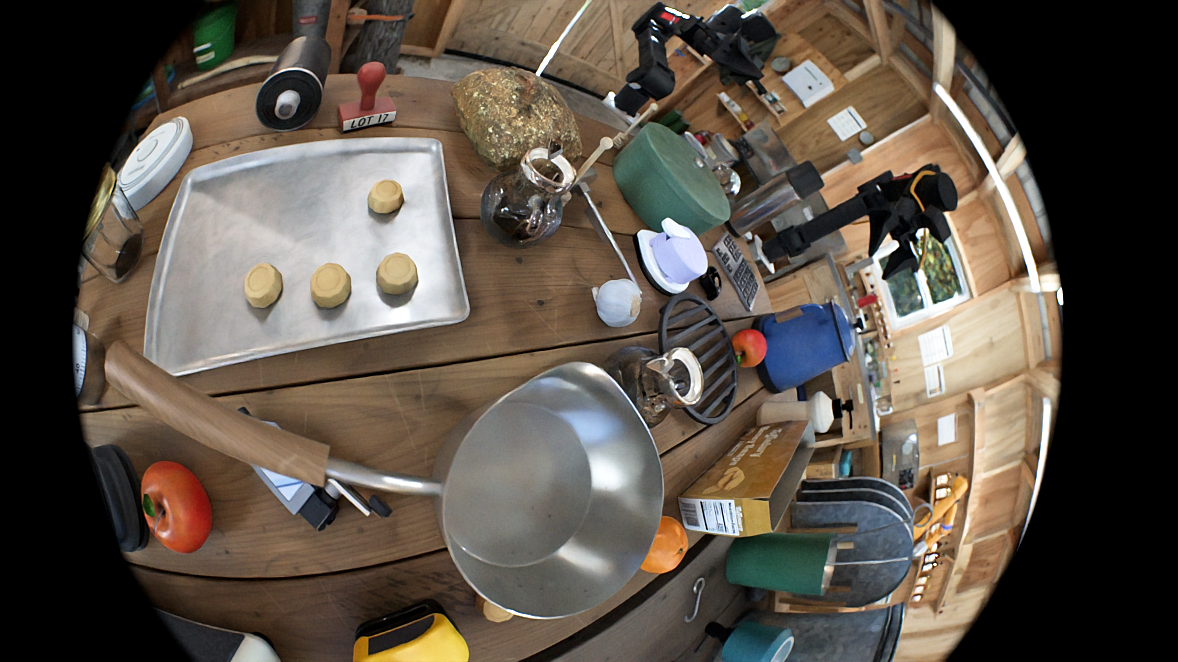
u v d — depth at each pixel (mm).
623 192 410
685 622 285
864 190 421
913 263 251
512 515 202
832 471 1213
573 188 329
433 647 104
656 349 348
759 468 271
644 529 180
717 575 341
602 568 171
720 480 287
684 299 387
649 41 436
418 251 226
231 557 76
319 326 169
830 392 1725
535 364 260
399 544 158
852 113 1115
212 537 71
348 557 134
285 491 110
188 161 91
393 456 178
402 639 101
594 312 313
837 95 1151
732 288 526
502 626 167
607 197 392
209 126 103
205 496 73
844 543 310
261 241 149
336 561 128
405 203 230
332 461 93
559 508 223
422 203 239
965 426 657
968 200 500
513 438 223
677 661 255
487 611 157
